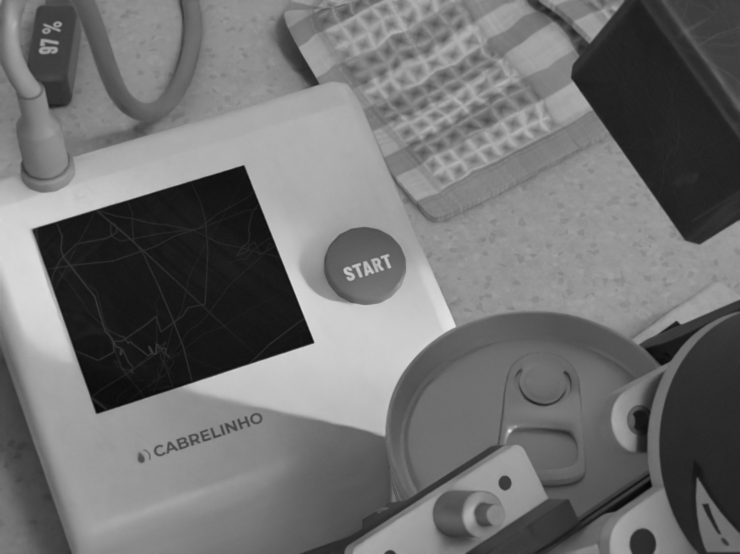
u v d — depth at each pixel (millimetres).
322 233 551
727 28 235
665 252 627
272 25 700
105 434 521
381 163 564
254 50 692
